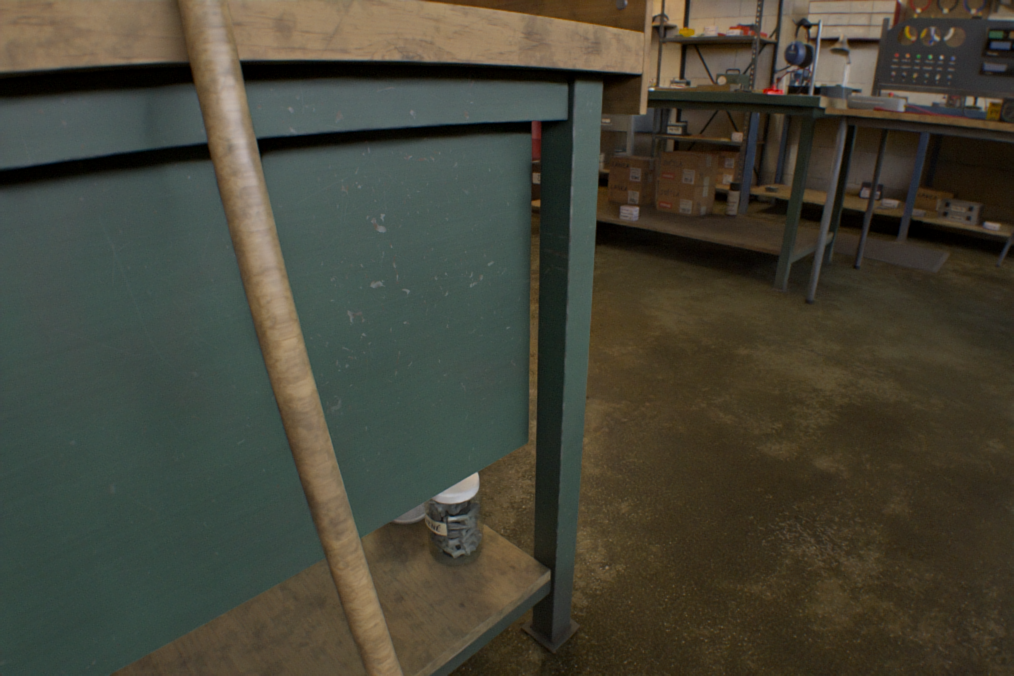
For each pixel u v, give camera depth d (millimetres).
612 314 2205
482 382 631
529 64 438
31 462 331
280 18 296
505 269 601
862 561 1009
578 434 721
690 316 2187
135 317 357
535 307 2277
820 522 1115
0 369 305
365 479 550
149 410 381
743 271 2756
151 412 382
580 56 476
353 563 343
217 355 407
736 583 977
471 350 602
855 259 2820
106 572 387
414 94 413
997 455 1301
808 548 1049
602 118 4858
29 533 340
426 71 414
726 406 1554
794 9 4016
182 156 348
